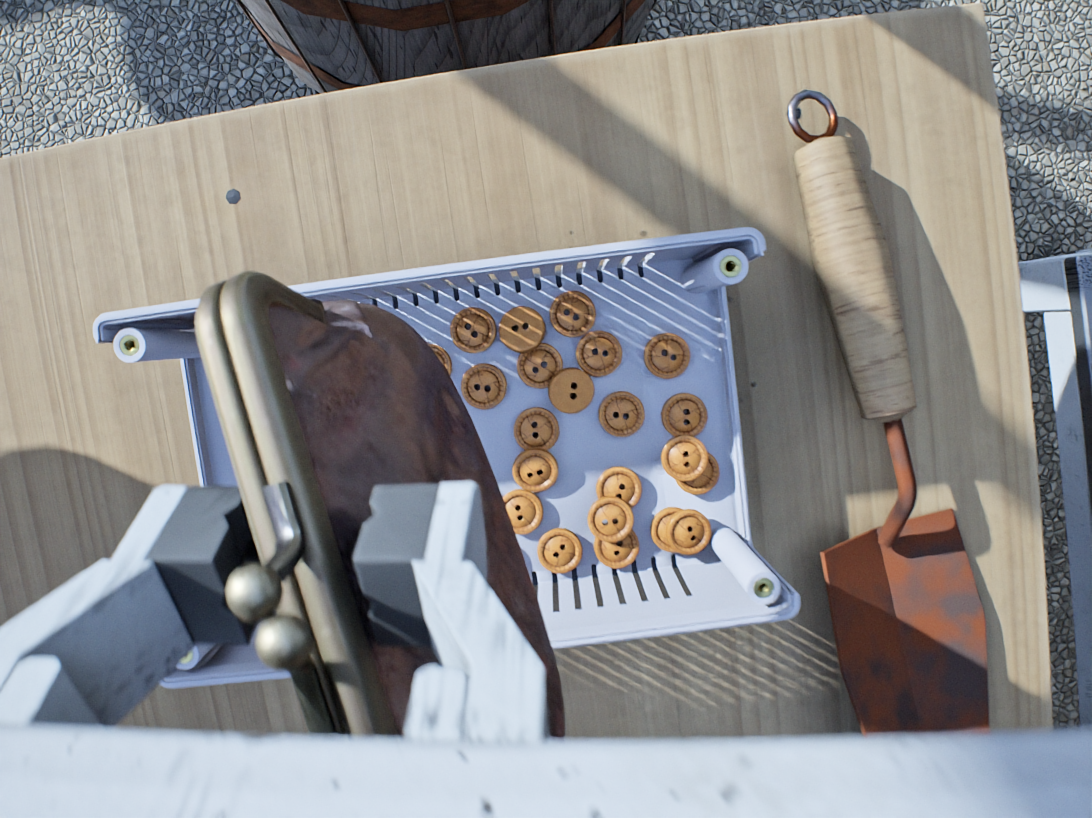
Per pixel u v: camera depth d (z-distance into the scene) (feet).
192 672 0.885
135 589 0.339
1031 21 3.455
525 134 1.101
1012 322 1.118
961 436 1.133
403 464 0.439
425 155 1.104
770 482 1.141
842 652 1.075
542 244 1.114
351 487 0.400
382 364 0.477
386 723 0.353
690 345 1.046
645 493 1.064
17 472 1.149
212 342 0.372
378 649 0.376
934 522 1.136
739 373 1.128
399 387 0.476
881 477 1.139
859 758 0.225
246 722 1.180
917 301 1.116
